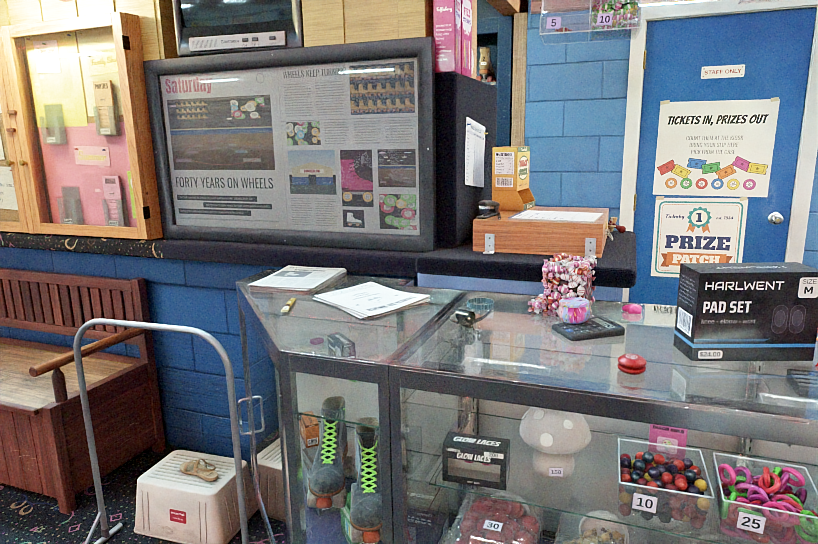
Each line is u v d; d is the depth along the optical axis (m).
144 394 2.621
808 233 3.001
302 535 1.411
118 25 2.176
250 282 2.007
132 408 2.561
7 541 2.125
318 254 2.077
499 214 1.988
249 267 2.387
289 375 1.313
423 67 1.858
